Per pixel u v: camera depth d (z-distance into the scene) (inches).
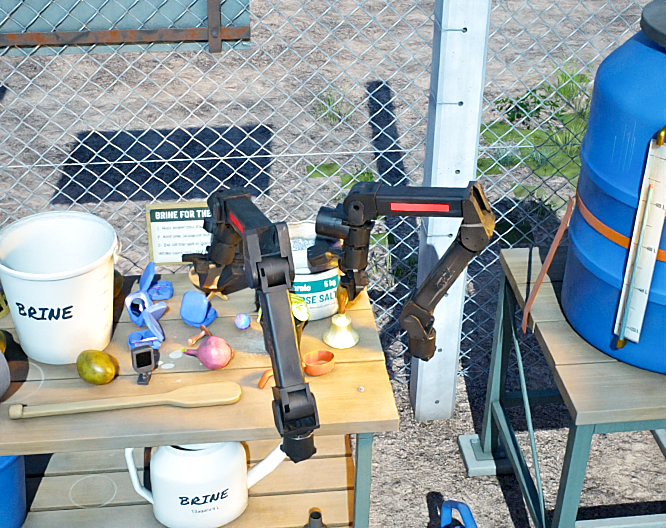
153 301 101.14
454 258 87.98
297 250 98.24
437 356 124.49
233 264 93.99
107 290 91.76
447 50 104.37
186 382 91.03
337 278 97.37
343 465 110.14
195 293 96.86
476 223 85.00
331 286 97.24
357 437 89.78
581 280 95.28
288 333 81.53
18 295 88.64
